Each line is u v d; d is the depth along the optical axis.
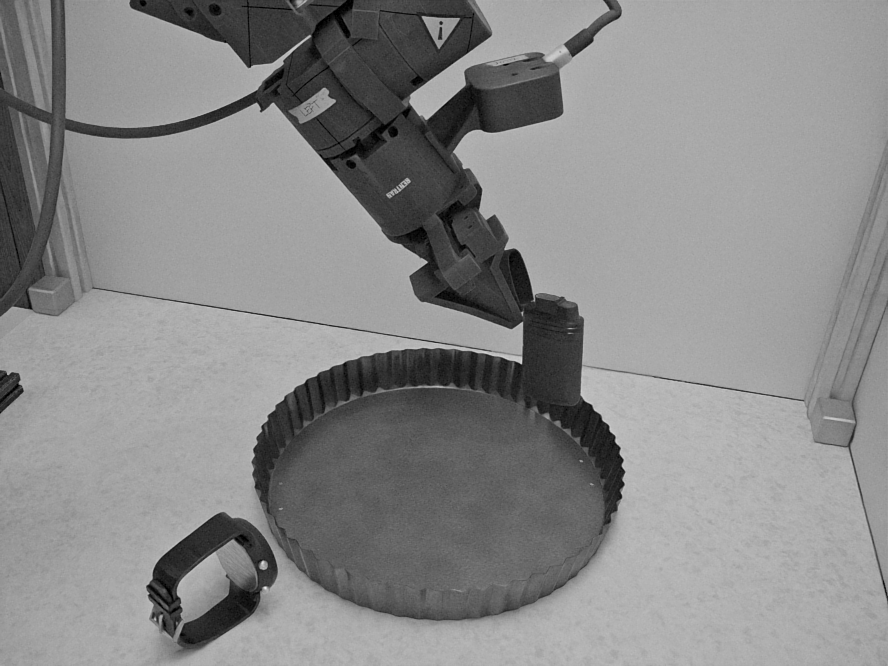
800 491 0.683
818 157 0.675
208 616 0.556
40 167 0.801
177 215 0.831
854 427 0.720
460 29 0.436
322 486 0.663
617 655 0.548
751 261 0.730
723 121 0.677
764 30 0.638
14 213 1.494
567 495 0.666
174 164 0.804
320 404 0.734
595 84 0.684
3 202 1.487
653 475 0.692
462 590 0.585
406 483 0.670
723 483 0.687
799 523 0.653
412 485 0.668
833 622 0.577
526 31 0.675
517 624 0.565
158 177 0.814
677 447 0.722
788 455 0.719
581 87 0.688
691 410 0.766
